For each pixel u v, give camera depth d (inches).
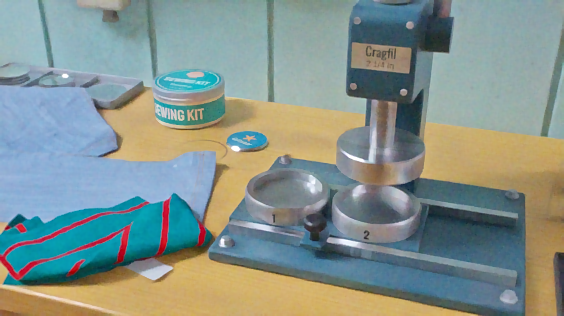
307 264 24.17
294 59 38.43
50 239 25.65
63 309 23.33
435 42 22.81
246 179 31.17
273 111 38.68
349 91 22.38
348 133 25.36
